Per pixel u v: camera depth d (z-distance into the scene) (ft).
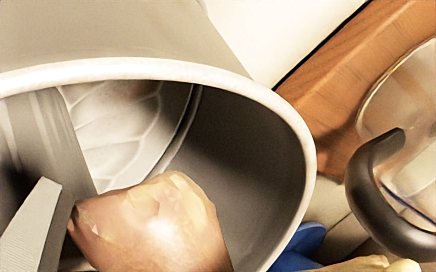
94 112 0.625
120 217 0.187
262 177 0.646
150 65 0.297
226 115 0.669
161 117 0.708
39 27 0.280
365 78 0.962
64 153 0.474
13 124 0.436
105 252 0.189
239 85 0.364
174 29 0.375
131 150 0.722
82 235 0.189
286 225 0.642
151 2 0.379
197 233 0.205
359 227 1.681
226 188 0.707
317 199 1.446
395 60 0.981
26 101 0.465
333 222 1.676
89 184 0.494
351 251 1.672
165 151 0.772
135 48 0.318
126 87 0.637
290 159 0.570
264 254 0.680
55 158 0.456
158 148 0.753
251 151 0.647
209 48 0.404
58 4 0.302
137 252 0.190
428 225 1.669
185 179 0.217
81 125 0.617
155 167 0.776
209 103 0.696
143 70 0.294
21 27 0.273
